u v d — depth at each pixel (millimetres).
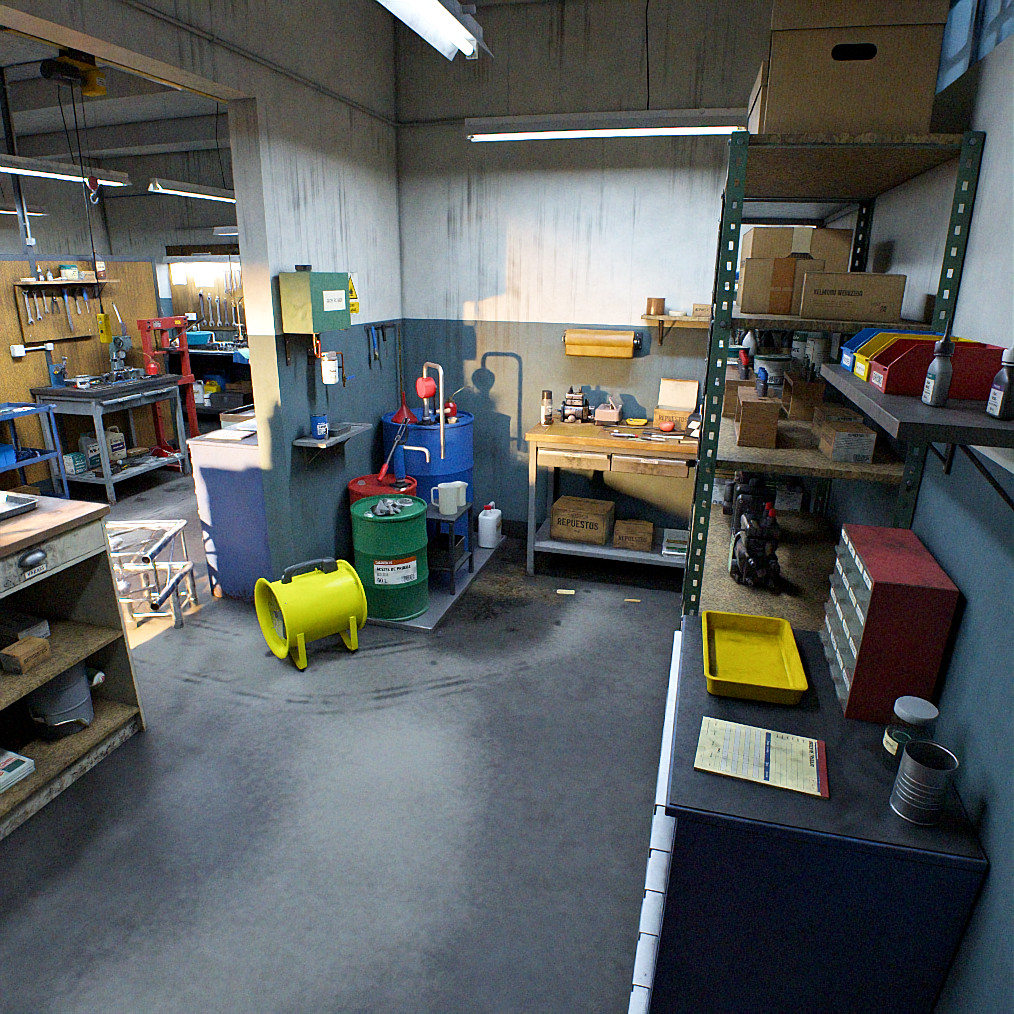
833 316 1427
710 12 3400
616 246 3900
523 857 2085
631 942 1806
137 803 2256
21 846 2052
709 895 1057
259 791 2334
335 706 2818
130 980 1659
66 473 5342
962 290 1258
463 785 2387
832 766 1106
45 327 5094
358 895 1939
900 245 1713
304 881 1980
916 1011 1021
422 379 3878
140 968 1692
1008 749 909
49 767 2236
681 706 1268
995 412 814
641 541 3949
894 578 1153
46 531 2094
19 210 4816
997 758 937
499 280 4148
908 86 1232
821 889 997
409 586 3468
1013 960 812
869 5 1208
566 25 3603
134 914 1846
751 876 1024
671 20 3460
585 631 3453
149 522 3459
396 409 4462
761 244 1815
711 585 1820
